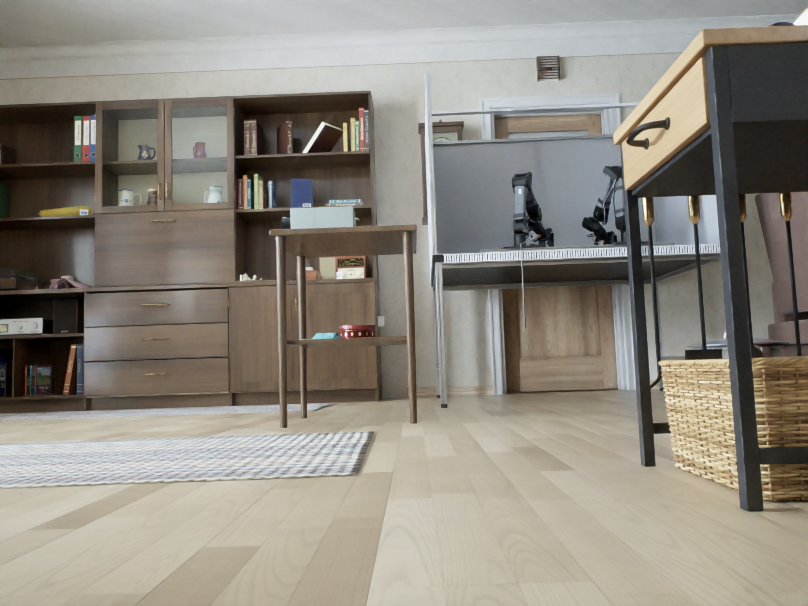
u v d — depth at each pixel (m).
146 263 4.337
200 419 3.019
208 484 1.242
